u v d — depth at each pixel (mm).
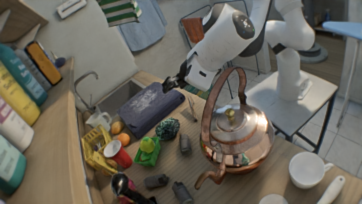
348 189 292
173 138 686
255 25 423
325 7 2105
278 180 406
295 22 548
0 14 309
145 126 755
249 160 360
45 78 495
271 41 689
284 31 601
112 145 647
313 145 1095
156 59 1976
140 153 641
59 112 280
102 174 678
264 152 363
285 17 566
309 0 1551
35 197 129
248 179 447
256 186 422
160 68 2047
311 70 1840
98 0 517
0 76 246
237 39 328
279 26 625
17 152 181
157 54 1961
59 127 228
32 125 307
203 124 319
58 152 175
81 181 146
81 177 153
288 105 779
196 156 580
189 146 587
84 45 1100
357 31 694
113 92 1287
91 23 1072
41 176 152
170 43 2002
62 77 572
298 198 346
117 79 1332
